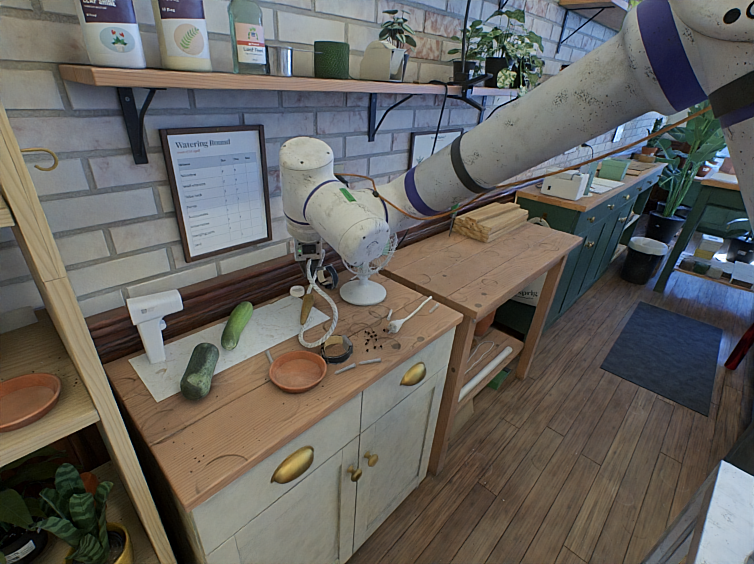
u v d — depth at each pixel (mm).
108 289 796
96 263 762
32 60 591
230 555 710
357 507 1060
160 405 718
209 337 904
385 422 982
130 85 530
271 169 966
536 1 1547
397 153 1290
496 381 2011
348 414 828
